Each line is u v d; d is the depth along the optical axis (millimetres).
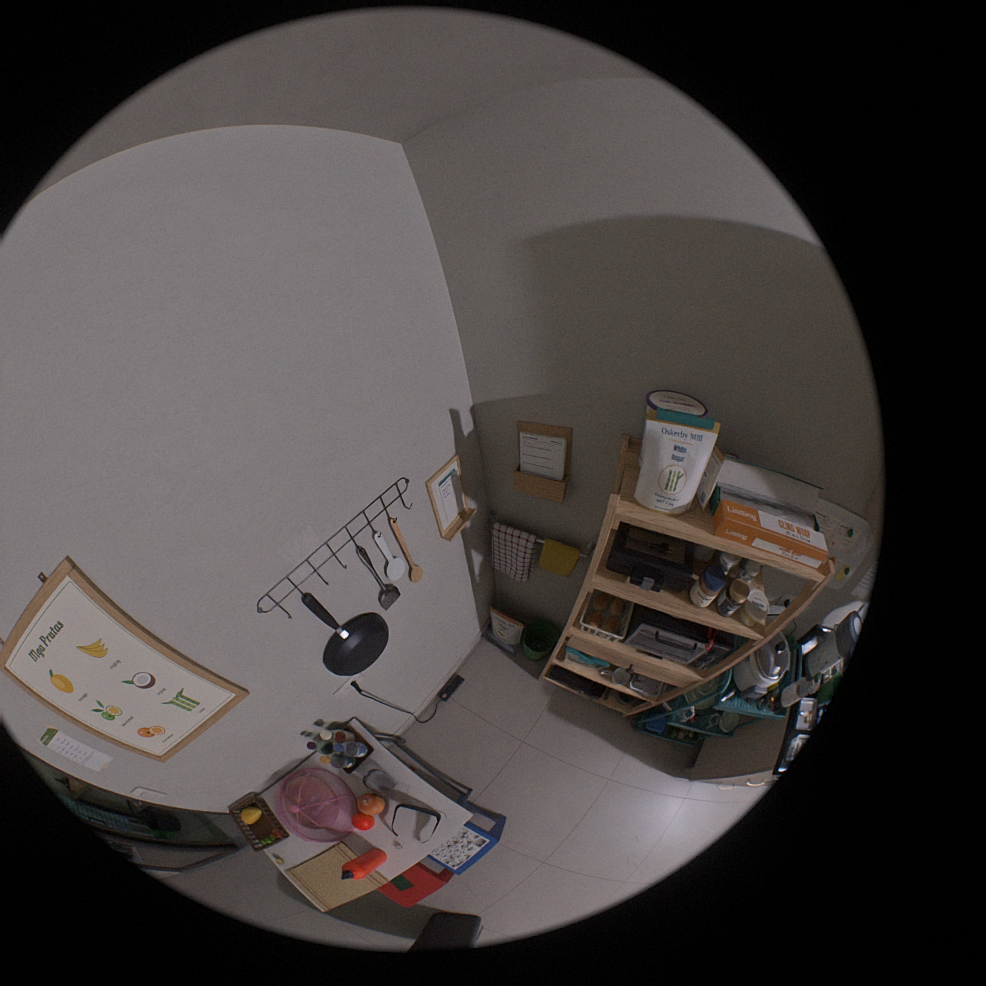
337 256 435
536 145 257
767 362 204
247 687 484
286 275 381
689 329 331
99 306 173
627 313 420
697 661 419
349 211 409
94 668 201
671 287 309
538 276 506
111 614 247
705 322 292
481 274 594
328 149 299
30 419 126
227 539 426
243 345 373
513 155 306
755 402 270
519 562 1072
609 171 217
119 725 205
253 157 219
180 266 247
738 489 291
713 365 326
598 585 569
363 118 253
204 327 316
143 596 309
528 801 668
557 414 708
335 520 600
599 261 388
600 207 296
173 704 328
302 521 539
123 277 184
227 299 326
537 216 400
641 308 389
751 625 251
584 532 868
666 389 447
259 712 514
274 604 520
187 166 149
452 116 272
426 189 488
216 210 239
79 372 182
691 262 238
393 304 570
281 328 411
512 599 1493
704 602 364
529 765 854
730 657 310
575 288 468
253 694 498
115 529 269
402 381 651
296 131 229
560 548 900
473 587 1281
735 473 295
